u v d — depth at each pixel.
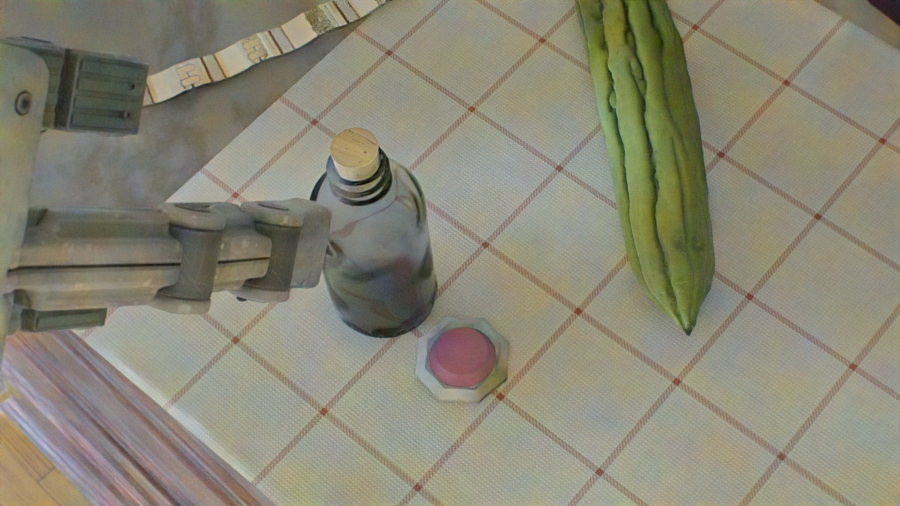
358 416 0.525
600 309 0.543
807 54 0.597
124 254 0.296
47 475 1.464
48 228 0.282
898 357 0.528
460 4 0.618
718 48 0.601
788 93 0.588
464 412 0.524
